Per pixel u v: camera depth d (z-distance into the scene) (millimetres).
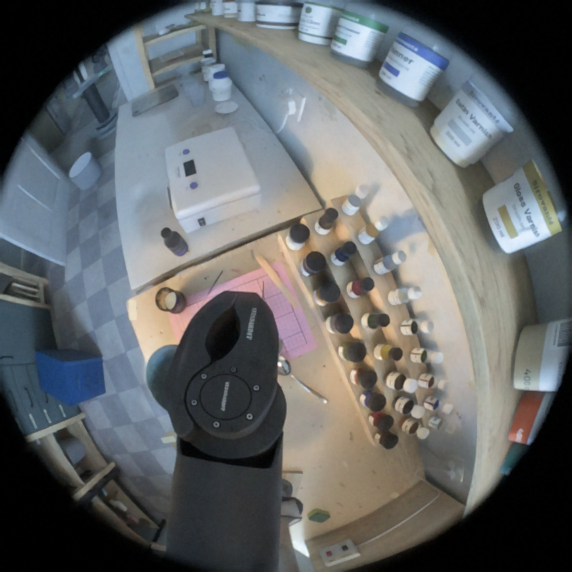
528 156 74
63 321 1178
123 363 1211
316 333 512
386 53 152
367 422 440
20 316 717
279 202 563
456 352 310
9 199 453
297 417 471
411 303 412
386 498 427
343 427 475
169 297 452
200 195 434
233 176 449
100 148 1487
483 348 104
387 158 132
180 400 97
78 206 1358
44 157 801
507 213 84
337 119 356
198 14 233
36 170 736
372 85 141
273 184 571
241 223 542
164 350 398
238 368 117
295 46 150
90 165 1209
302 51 147
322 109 375
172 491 67
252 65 484
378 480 444
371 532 305
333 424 475
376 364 423
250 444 93
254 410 98
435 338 365
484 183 136
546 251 96
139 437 1111
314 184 592
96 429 1048
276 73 418
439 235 121
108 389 1151
